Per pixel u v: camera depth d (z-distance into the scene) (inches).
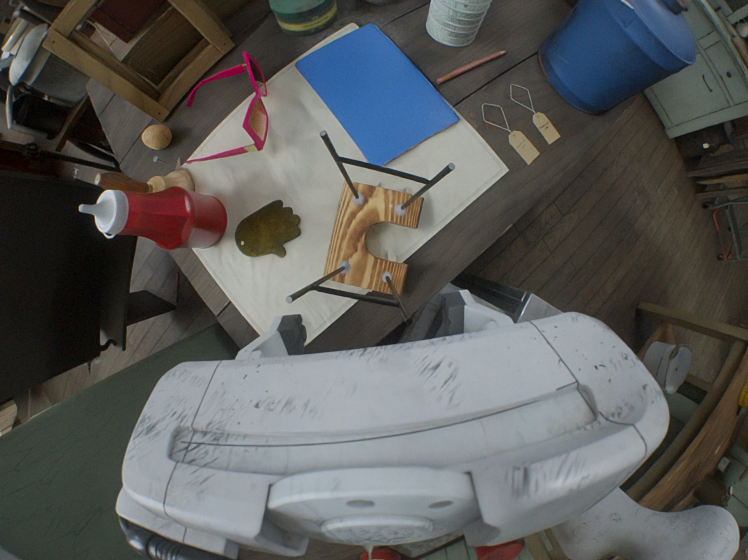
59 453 4.03
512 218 14.12
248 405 3.50
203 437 3.11
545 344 3.60
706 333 25.52
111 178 8.65
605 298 44.92
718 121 21.87
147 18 8.57
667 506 16.67
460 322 5.64
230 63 13.23
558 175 13.70
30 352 15.20
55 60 8.40
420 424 3.03
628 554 4.89
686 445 17.77
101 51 7.21
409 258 14.52
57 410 4.89
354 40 12.69
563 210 43.26
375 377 3.71
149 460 2.58
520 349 3.64
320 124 13.70
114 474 5.45
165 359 11.49
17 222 11.75
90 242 23.06
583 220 43.31
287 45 13.07
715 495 12.00
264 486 2.41
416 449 2.77
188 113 13.68
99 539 3.22
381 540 2.49
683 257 42.99
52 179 15.84
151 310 40.56
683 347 29.89
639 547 4.47
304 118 13.65
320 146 13.86
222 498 2.23
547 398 2.94
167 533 2.06
